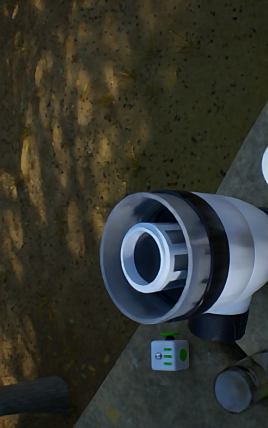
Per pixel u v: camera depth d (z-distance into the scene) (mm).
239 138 1234
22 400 1741
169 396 475
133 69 1543
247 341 400
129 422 526
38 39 2187
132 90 1597
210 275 247
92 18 1819
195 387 446
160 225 267
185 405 456
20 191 2256
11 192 2237
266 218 319
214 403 425
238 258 265
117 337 1634
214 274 247
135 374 520
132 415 522
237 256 264
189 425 450
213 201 280
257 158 398
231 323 312
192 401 448
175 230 271
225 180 426
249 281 285
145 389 505
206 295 251
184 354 440
